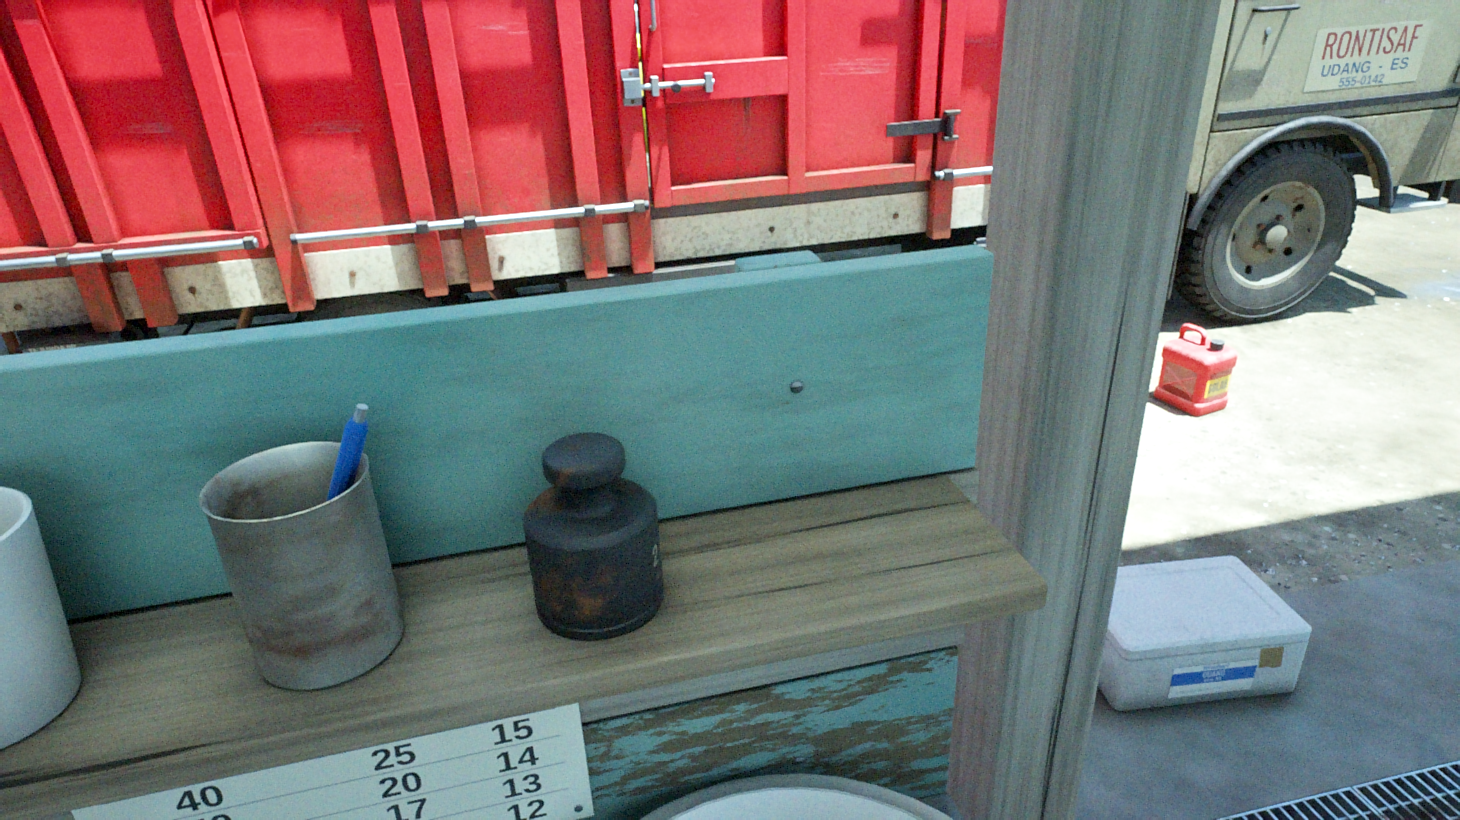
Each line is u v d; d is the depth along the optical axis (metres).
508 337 0.512
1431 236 4.640
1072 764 0.822
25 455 0.478
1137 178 0.589
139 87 2.316
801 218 2.978
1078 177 0.579
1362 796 1.733
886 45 2.810
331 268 2.699
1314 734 1.864
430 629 0.502
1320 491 2.642
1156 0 0.543
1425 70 3.401
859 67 2.817
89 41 2.254
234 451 0.502
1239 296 3.662
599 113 2.697
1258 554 2.392
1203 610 1.949
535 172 2.723
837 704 0.691
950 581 0.521
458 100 2.547
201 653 0.493
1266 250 3.654
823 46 2.766
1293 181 3.512
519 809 0.656
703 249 2.943
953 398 0.600
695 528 0.578
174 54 2.304
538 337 0.516
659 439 0.561
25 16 2.169
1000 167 0.646
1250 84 3.255
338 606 0.450
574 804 0.667
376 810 0.626
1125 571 2.071
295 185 2.587
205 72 2.296
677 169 2.815
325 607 0.446
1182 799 1.736
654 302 0.523
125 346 0.480
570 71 2.584
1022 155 0.617
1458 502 2.569
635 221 2.804
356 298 2.787
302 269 2.636
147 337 3.152
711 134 2.795
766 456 0.584
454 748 0.620
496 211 2.744
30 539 0.431
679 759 0.676
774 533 0.570
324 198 2.618
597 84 2.663
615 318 0.522
